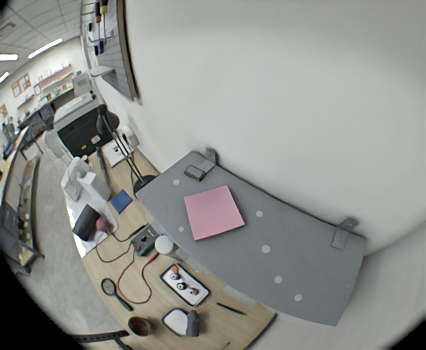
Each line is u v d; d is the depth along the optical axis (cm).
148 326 14.0
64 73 269.6
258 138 20.8
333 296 9.4
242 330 20.7
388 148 10.4
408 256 6.9
